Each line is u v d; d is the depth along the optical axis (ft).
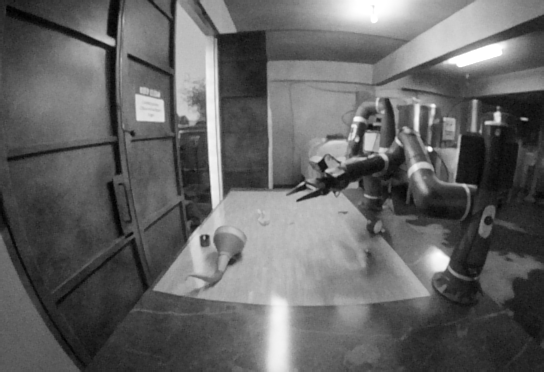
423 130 11.422
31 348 1.022
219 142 8.087
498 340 0.966
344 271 2.517
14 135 1.228
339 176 2.305
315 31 10.345
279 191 6.314
